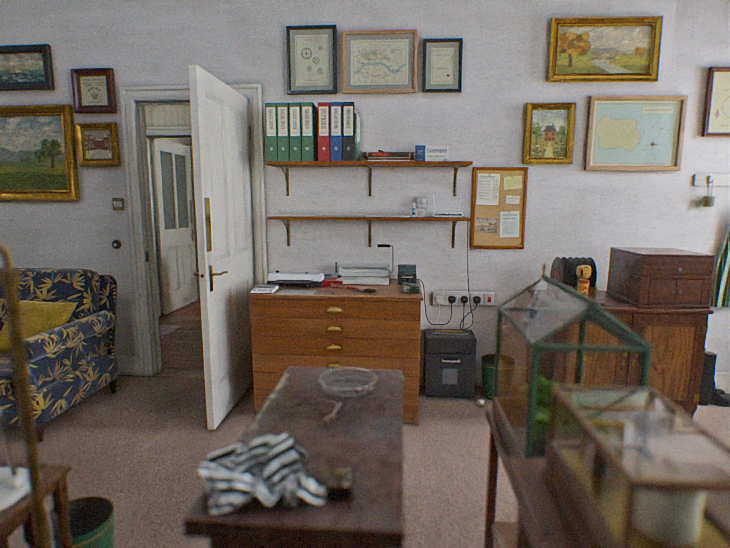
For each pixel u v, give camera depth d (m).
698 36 2.944
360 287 2.950
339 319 2.712
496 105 3.102
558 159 3.099
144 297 3.479
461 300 3.269
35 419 2.498
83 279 3.047
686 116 3.025
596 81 3.003
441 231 3.259
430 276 3.315
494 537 1.560
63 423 2.791
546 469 1.014
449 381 3.152
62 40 3.242
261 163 3.249
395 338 2.705
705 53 2.957
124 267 3.472
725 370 3.266
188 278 6.024
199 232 2.528
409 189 3.230
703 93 2.995
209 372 2.653
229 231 2.904
